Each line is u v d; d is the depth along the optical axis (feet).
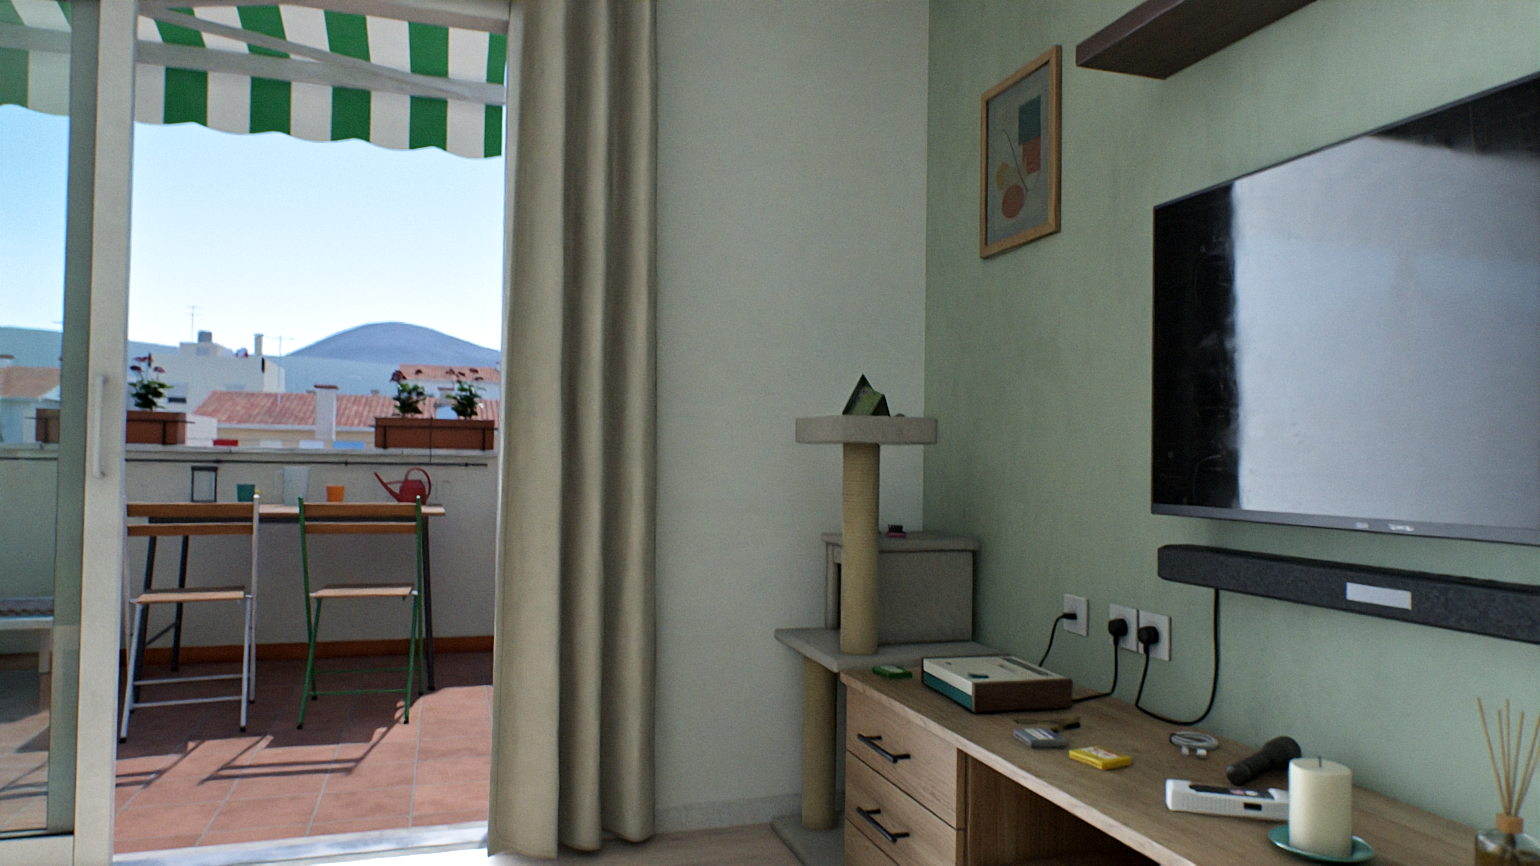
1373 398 4.569
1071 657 7.140
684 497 8.716
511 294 7.959
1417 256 4.376
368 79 10.681
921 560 8.128
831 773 8.430
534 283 8.073
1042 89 7.580
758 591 8.906
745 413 8.896
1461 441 4.169
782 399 9.003
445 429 16.213
